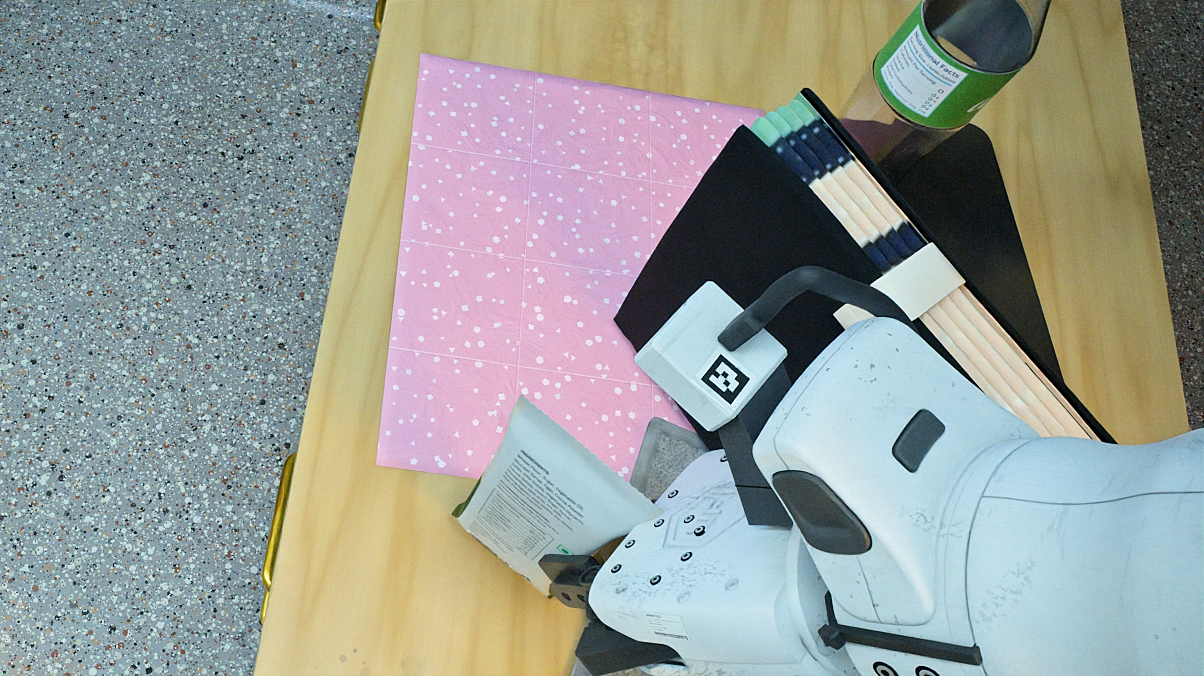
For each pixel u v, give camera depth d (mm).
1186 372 1855
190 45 1844
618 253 690
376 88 716
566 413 642
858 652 317
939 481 297
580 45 753
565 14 763
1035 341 703
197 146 1768
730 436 338
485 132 713
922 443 298
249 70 1840
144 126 1770
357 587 586
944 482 298
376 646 575
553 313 666
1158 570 238
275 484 1564
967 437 305
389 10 743
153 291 1657
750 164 468
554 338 660
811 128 466
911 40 569
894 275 435
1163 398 703
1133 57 2134
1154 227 758
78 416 1565
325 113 1827
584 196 703
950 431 304
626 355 662
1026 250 736
